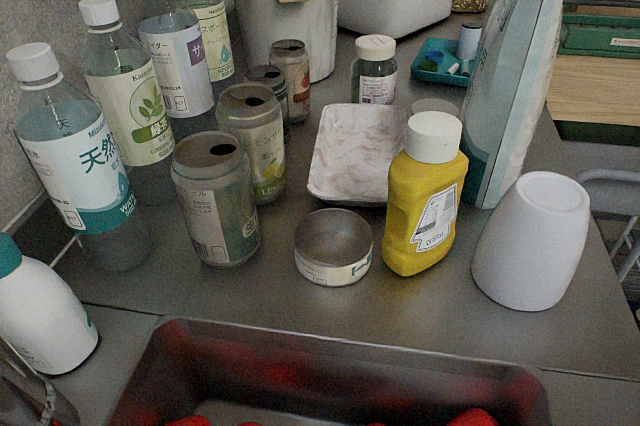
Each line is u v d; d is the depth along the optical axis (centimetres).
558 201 33.3
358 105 60.3
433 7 85.8
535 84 37.9
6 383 9.7
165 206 49.4
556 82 70.0
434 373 37.1
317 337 36.7
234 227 38.2
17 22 37.7
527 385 34.7
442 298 39.1
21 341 30.7
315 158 51.2
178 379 43.2
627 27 84.3
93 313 38.8
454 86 69.5
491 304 38.5
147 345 36.6
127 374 34.4
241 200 37.2
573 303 38.3
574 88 68.4
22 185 40.2
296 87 58.1
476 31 72.3
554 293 36.3
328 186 50.8
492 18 42.8
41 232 41.3
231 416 47.6
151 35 45.9
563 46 77.5
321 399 44.3
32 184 41.4
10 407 9.9
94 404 32.6
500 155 42.8
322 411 46.2
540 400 33.3
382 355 36.6
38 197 41.7
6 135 37.9
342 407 44.7
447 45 79.4
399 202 35.8
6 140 38.0
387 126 60.1
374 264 42.3
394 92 63.6
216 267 42.5
